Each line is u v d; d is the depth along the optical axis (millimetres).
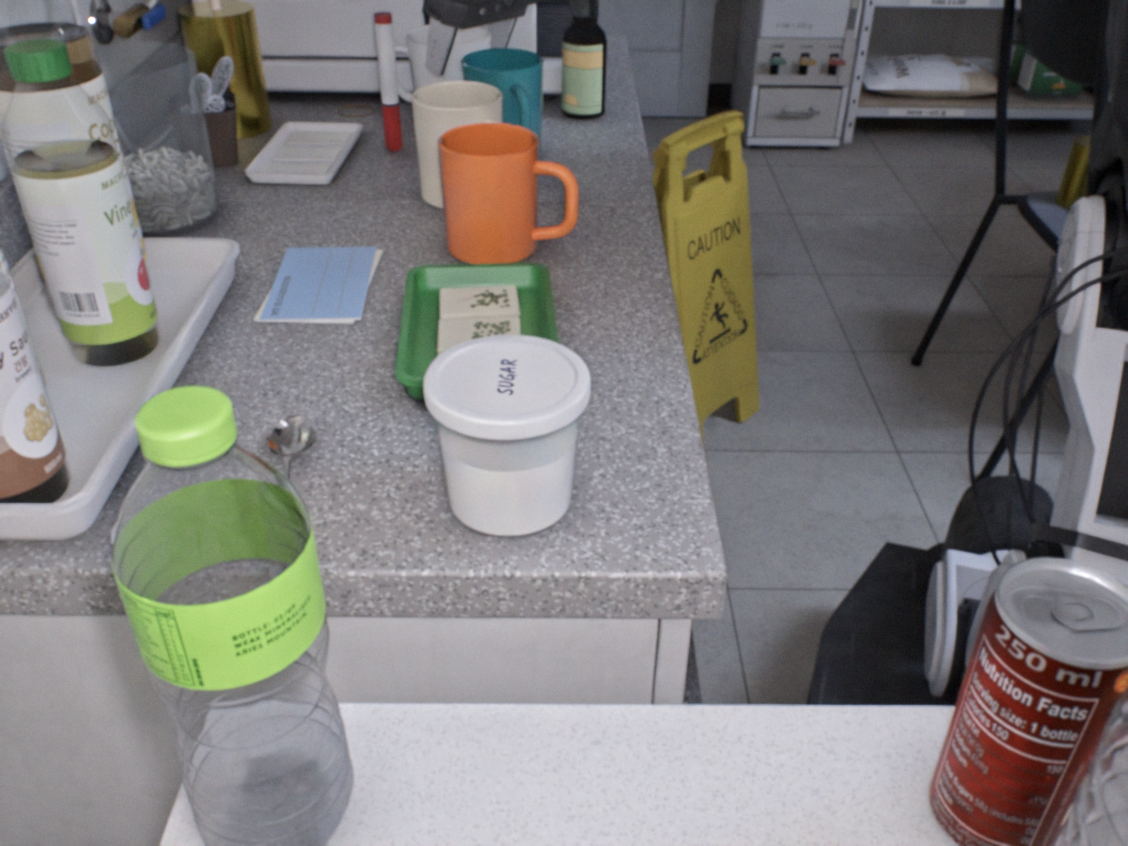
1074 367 890
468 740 464
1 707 619
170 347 686
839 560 1834
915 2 3340
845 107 3445
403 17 1147
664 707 480
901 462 2076
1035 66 3513
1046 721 365
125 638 586
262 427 663
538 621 580
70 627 581
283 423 652
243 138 1103
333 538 575
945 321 2558
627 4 3591
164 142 1091
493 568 557
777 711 479
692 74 3710
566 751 460
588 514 595
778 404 2244
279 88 1192
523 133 854
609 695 615
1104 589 380
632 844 422
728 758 457
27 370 547
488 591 561
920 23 3748
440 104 962
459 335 745
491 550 568
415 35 1112
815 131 3488
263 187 992
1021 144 3616
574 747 461
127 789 665
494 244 841
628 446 650
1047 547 924
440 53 1045
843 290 2690
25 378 546
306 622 353
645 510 598
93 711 622
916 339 2483
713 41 3782
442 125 902
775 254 2863
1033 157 3512
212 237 898
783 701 1572
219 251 825
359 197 974
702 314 1960
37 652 593
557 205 964
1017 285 2724
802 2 3254
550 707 480
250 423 666
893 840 425
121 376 706
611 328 774
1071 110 3542
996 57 3818
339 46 1164
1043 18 1755
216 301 779
